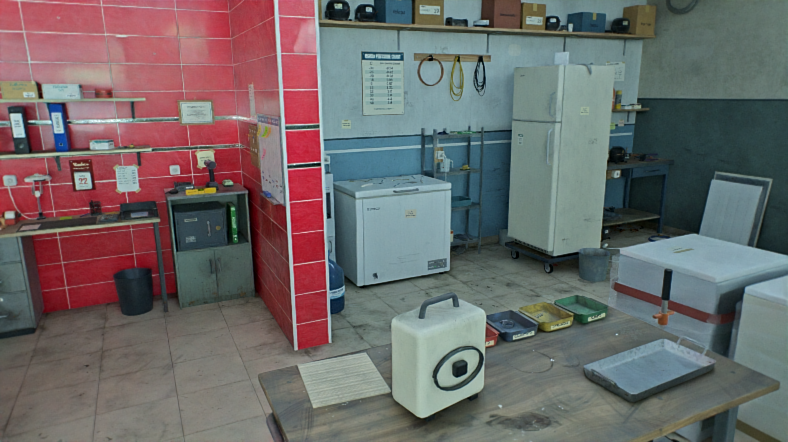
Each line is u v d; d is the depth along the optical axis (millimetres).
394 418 1348
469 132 5283
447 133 5211
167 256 4500
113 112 4113
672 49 5988
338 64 4794
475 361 1386
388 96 5059
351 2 4730
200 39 4269
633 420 1332
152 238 4420
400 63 5042
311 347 3580
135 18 4049
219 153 4510
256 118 3827
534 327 1770
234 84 4448
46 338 3759
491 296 4430
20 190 3959
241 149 4505
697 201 5917
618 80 6277
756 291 2207
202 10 4234
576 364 1603
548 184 4744
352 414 1366
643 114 6414
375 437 1275
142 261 4423
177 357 3467
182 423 2777
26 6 3754
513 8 5182
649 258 2646
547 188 4762
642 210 6577
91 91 4024
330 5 4471
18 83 3657
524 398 1430
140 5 4045
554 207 4769
